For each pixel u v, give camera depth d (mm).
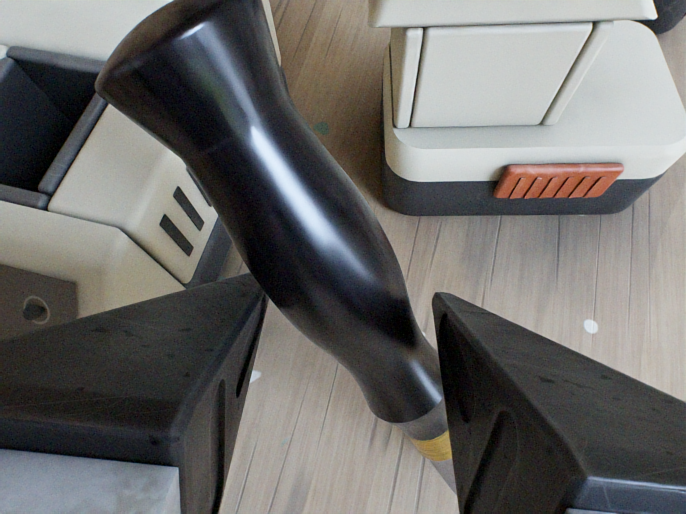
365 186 220
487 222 209
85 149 140
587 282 194
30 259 128
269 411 179
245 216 66
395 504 163
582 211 198
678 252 198
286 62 257
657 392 59
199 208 165
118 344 54
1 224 130
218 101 56
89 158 138
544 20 125
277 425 177
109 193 133
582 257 199
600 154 164
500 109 157
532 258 200
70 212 131
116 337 55
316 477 168
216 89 56
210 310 69
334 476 168
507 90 149
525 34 128
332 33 265
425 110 158
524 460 50
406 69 141
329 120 238
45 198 134
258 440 175
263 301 90
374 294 75
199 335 59
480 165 169
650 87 172
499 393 59
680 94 233
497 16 123
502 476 57
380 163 225
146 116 58
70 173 136
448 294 99
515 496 51
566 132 165
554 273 197
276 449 173
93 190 133
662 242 200
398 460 169
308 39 264
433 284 197
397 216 212
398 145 169
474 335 73
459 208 198
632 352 181
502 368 61
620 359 180
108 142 141
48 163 183
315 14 273
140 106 56
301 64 256
